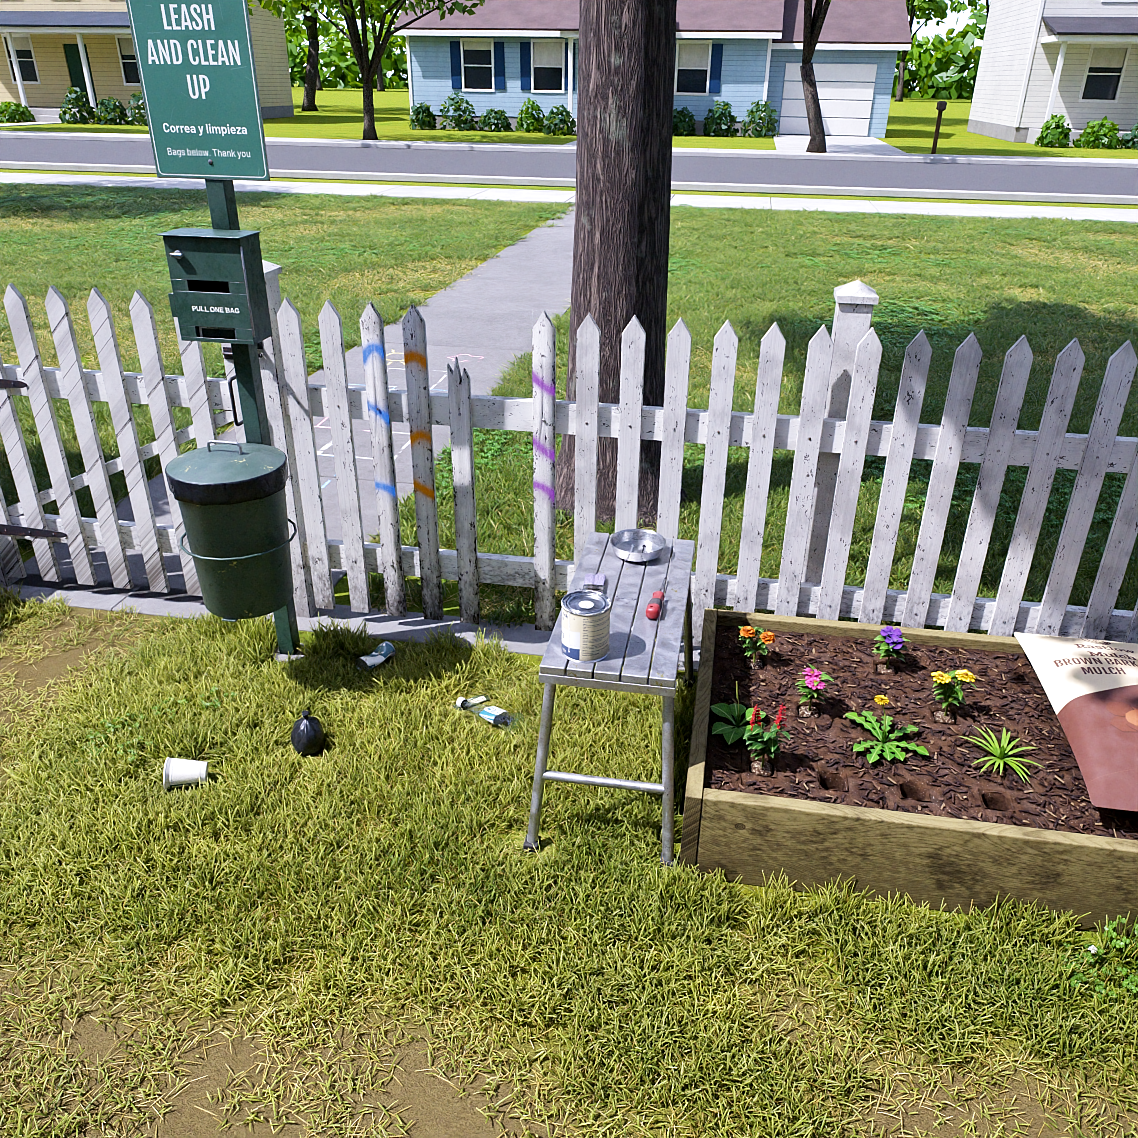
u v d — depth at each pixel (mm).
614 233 3436
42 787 2402
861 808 2041
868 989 1862
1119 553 2607
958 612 2768
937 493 2616
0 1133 1629
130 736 2548
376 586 3349
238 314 2365
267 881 2108
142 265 8708
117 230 10810
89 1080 1717
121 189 14567
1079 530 2596
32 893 2061
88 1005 1855
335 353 2727
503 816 2298
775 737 2141
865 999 1873
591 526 2842
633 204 3393
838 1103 1683
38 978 1908
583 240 3513
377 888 2096
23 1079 1717
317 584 3108
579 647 2041
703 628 2704
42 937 1992
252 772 2440
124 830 2204
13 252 9264
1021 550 2650
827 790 2140
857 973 1929
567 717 2642
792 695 2465
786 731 2333
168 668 2815
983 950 1951
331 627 3124
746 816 2065
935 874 2050
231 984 1863
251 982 1895
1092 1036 1818
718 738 2296
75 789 2376
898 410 2530
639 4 3119
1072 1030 1817
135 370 5637
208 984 1901
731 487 4147
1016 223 12398
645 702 2731
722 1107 1668
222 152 2289
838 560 2757
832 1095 1698
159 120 2279
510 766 2468
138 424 4820
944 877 2050
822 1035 1818
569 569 2944
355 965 1902
